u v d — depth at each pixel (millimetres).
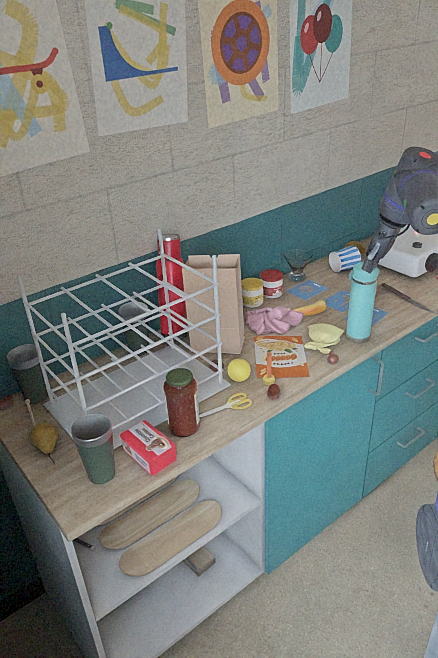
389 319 1822
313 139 1942
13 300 1469
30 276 1472
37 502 1322
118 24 1354
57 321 1579
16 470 1404
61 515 1210
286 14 1659
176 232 1722
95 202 1506
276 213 1972
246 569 1901
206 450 1361
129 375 1534
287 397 1511
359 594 1931
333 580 1980
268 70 1697
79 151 1419
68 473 1313
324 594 1937
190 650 1796
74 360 1209
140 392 1548
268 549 1824
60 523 1192
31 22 1231
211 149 1681
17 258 1429
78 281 1571
